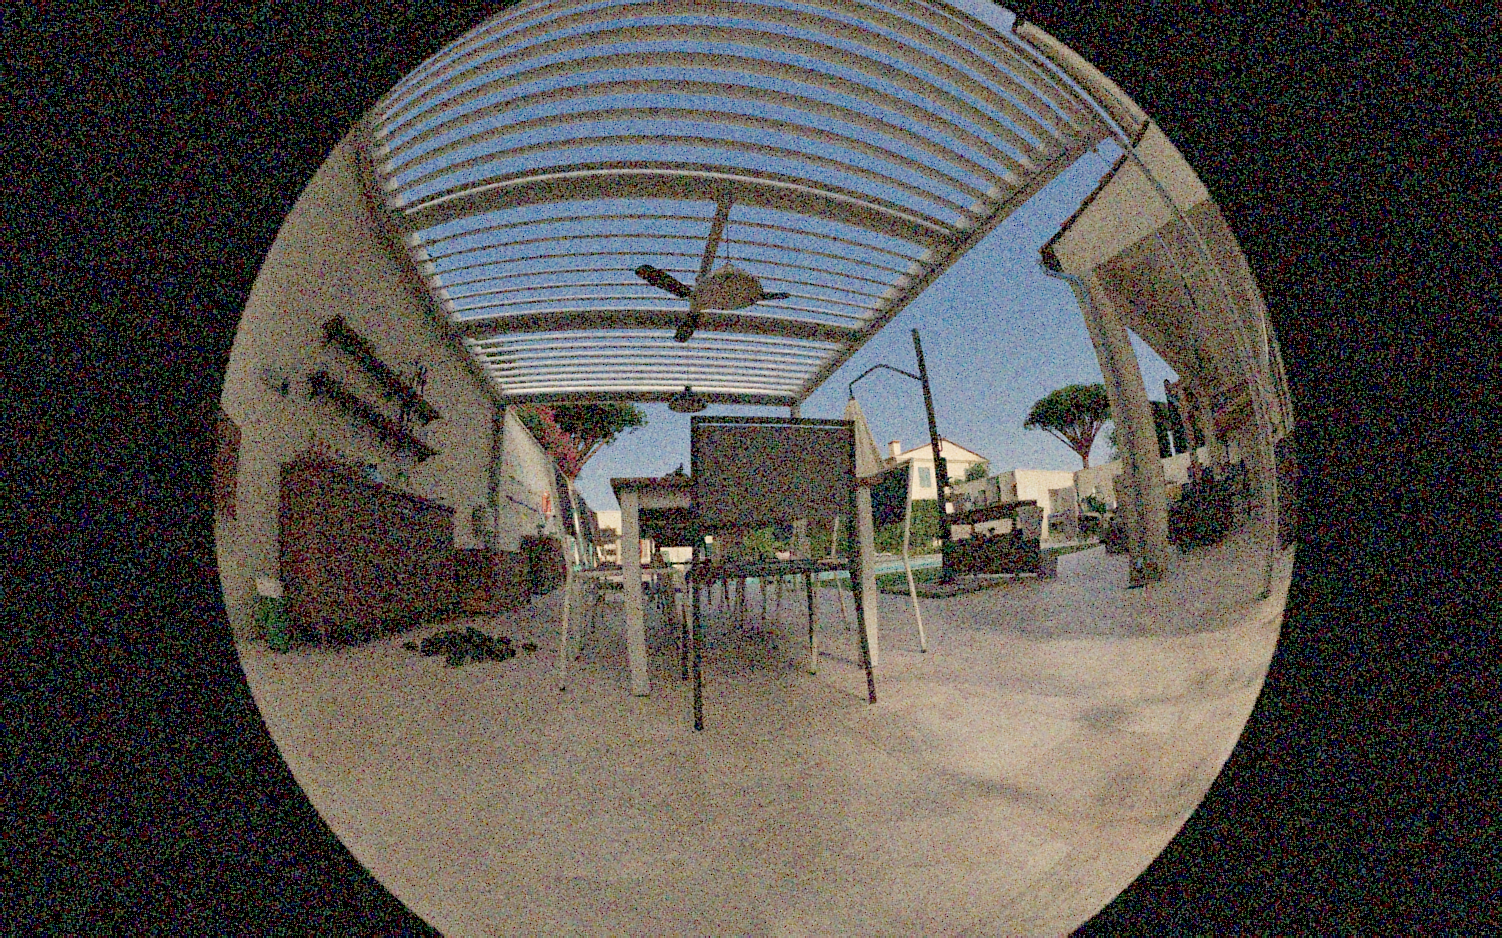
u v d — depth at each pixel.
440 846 0.274
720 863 0.442
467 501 3.926
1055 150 1.230
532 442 6.959
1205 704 0.298
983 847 0.363
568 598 1.381
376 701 0.731
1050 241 2.389
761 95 1.337
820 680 1.459
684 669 1.532
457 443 3.616
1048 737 0.643
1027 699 0.898
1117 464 12.447
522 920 0.188
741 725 1.065
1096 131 0.776
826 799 0.635
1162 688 0.547
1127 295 2.334
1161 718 0.424
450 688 1.089
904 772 0.692
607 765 0.776
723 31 0.847
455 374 3.399
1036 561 3.440
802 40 0.909
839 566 1.274
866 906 0.302
